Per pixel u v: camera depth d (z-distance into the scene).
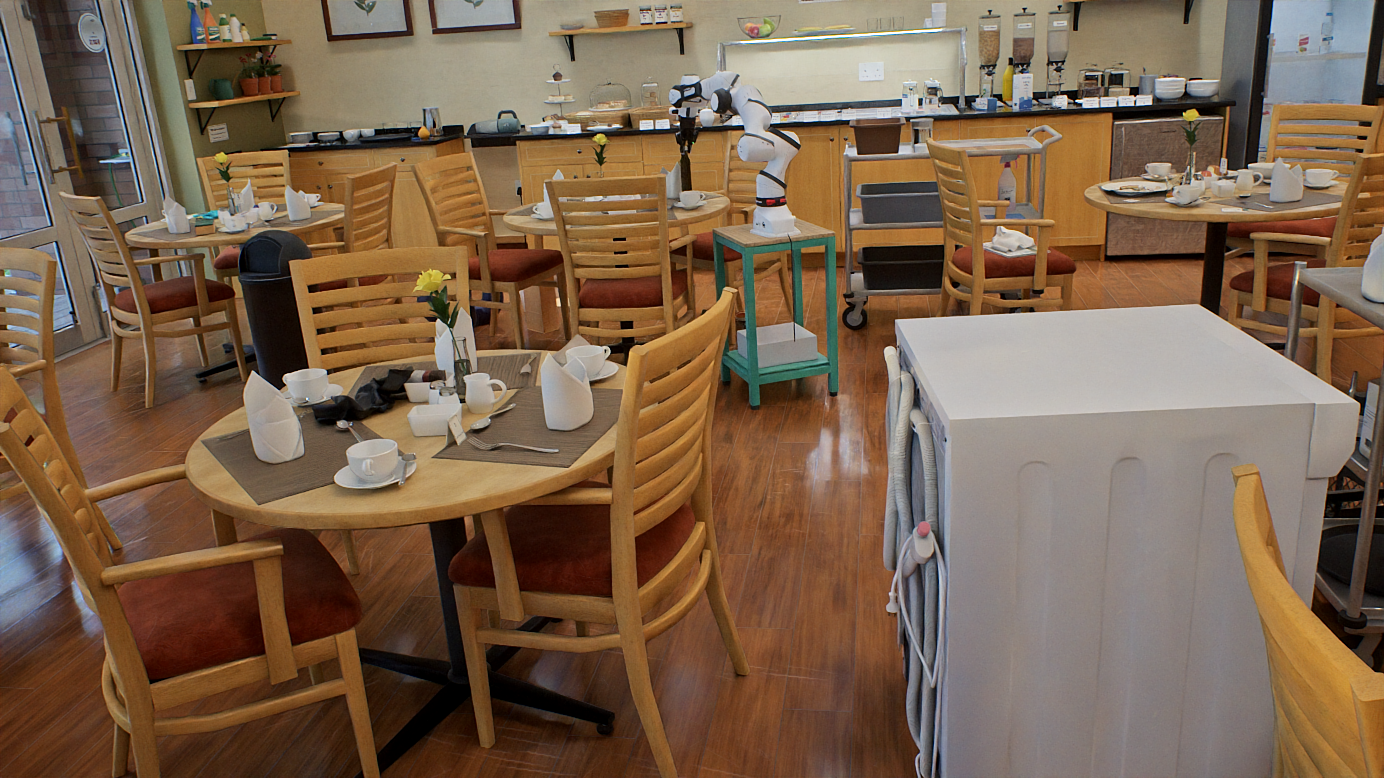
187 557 1.916
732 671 2.630
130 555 3.455
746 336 4.293
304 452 2.206
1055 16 6.643
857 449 3.911
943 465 1.824
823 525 3.349
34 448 2.076
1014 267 4.498
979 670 1.879
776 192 4.274
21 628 3.051
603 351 2.521
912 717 2.214
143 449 4.382
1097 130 6.188
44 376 3.258
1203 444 1.732
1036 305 4.536
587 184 4.159
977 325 2.225
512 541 2.299
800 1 6.844
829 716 2.438
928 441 1.907
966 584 1.826
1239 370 1.867
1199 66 6.605
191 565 1.907
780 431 4.129
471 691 2.363
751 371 4.311
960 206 4.822
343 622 2.114
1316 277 2.550
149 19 6.424
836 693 2.519
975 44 6.767
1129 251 6.351
